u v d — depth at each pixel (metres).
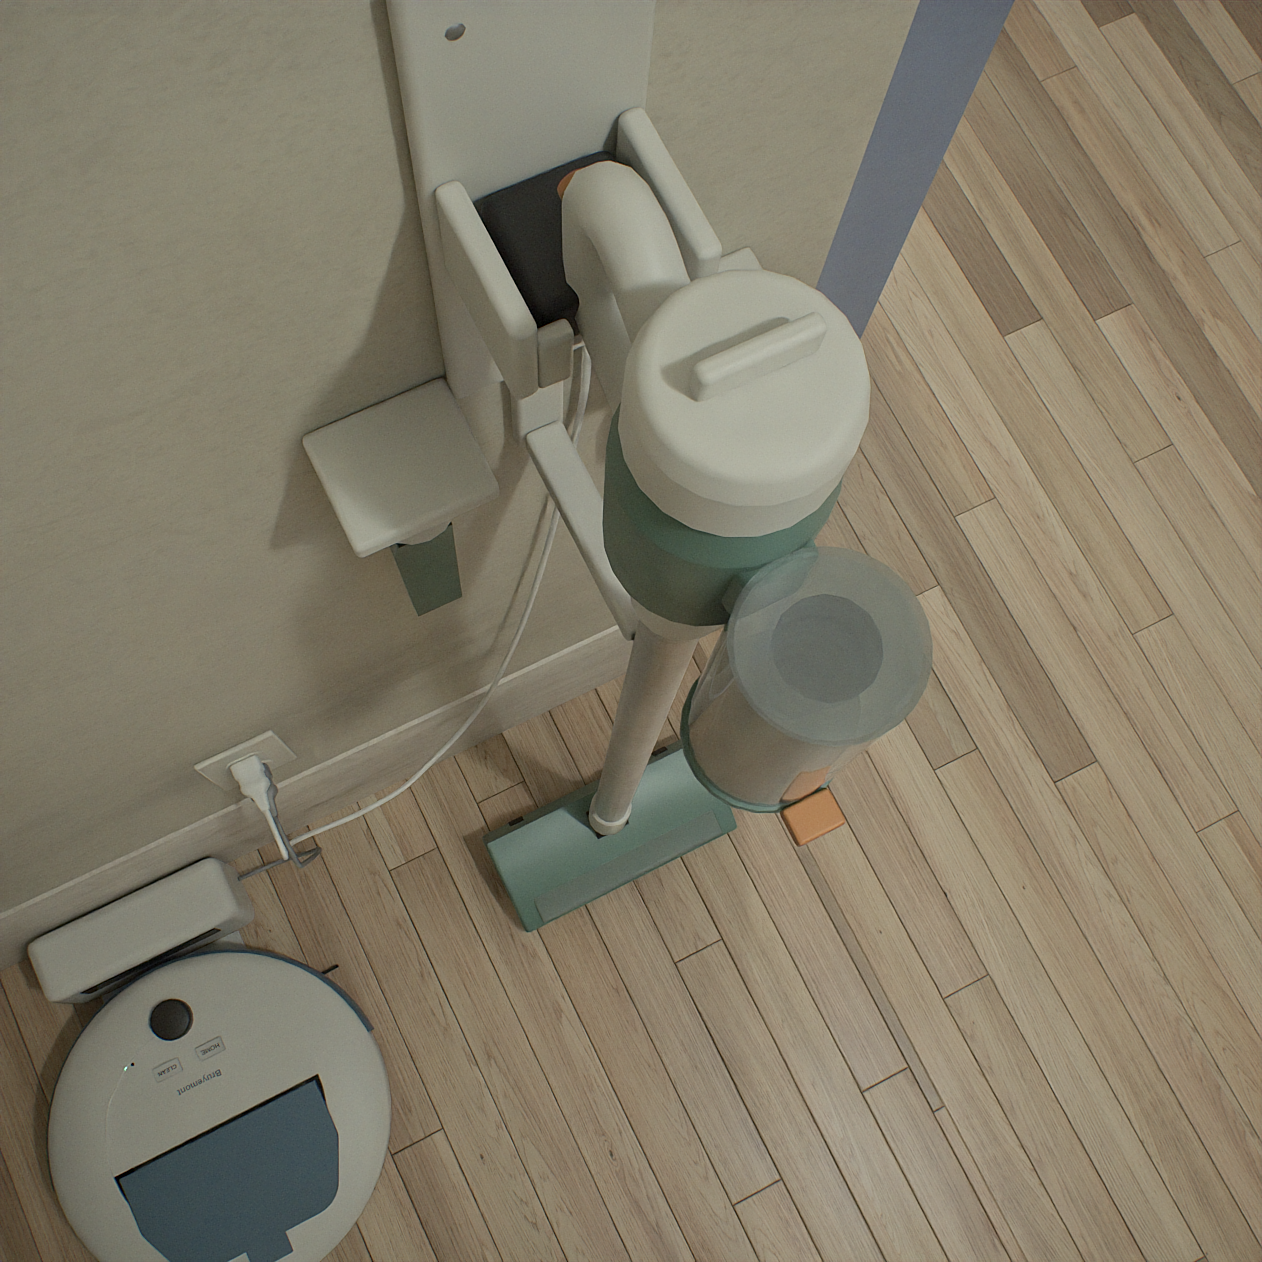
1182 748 1.606
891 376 1.710
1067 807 1.581
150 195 0.497
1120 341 1.739
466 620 1.157
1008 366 1.722
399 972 1.493
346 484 0.710
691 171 0.660
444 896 1.517
